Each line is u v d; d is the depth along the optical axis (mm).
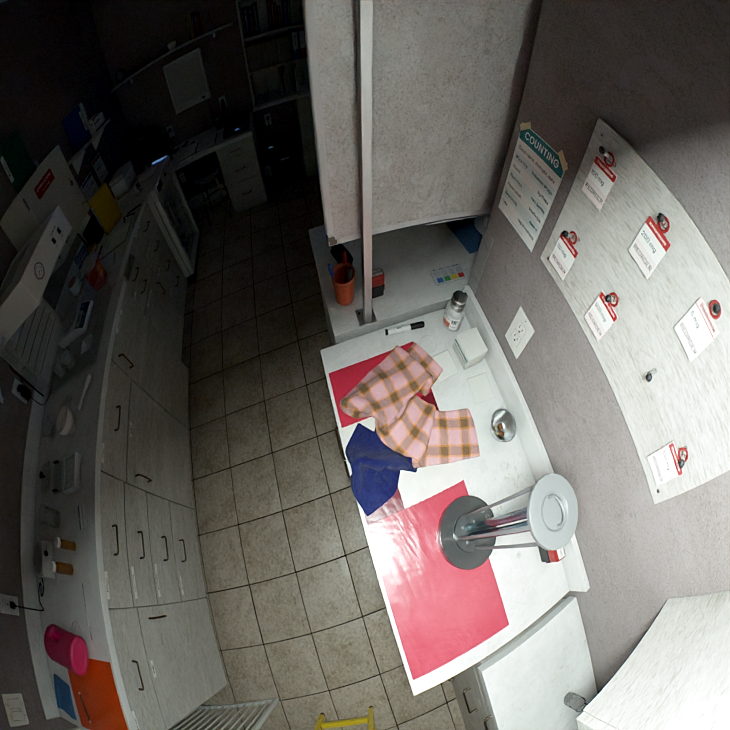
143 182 1548
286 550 1462
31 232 579
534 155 465
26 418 631
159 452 1217
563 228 449
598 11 169
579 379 520
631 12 120
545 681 493
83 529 600
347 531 1517
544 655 527
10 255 505
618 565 430
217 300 2164
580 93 295
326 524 1530
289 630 1281
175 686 682
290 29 1607
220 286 2226
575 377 532
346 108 428
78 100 817
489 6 298
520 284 652
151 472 1100
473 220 1149
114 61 1062
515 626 572
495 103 478
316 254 1058
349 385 841
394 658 1234
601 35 193
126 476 903
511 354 765
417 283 1001
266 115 2352
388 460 699
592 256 399
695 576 215
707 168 134
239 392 1839
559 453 628
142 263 1382
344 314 943
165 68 1422
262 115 2337
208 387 1850
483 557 621
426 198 652
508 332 748
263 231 2497
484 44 365
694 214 182
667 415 294
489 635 568
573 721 415
